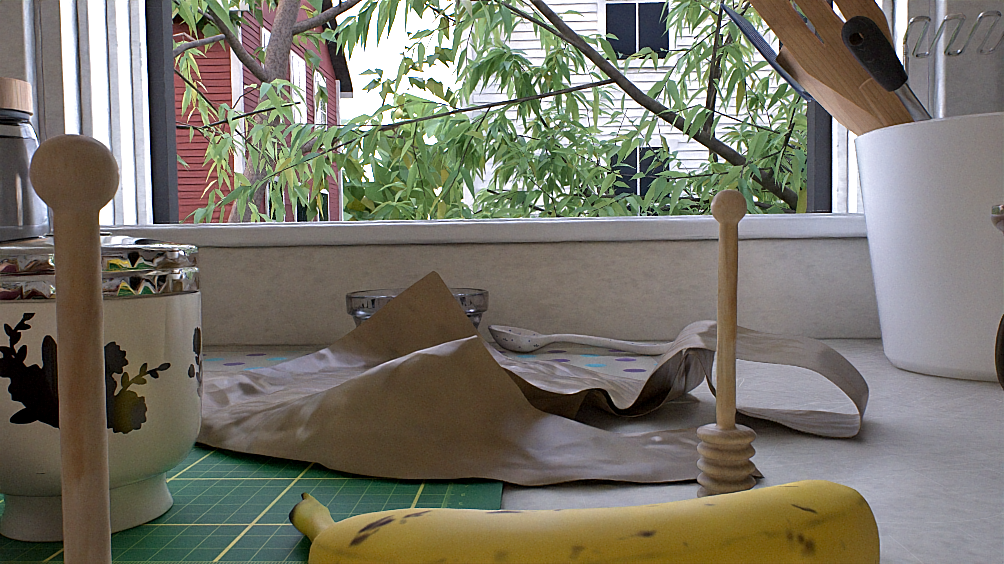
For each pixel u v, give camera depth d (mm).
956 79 715
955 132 485
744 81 2645
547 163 2492
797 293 728
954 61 715
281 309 744
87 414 121
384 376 329
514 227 713
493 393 335
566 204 2387
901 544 239
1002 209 266
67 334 119
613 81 2330
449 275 738
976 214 485
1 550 237
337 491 289
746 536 169
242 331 746
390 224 718
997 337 325
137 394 243
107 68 841
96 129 796
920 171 505
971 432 374
